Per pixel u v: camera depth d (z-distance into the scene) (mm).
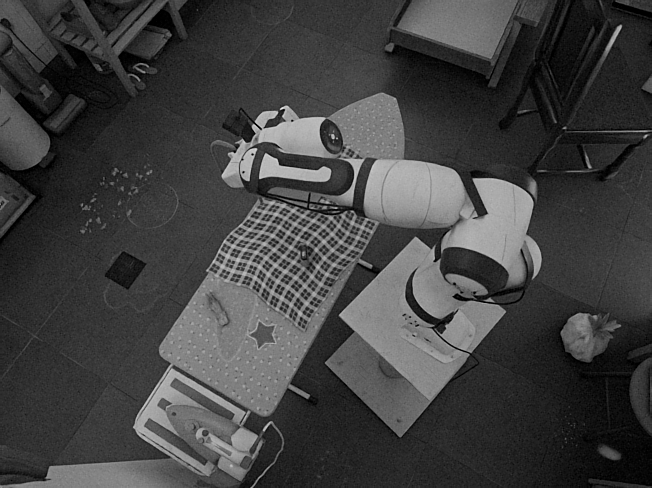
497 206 733
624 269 2339
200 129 2717
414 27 2624
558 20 1989
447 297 982
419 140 2654
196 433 1187
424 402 2110
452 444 2055
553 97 2176
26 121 2473
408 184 739
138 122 2747
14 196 2499
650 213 2451
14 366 2226
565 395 2122
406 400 2115
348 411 2117
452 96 2765
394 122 1667
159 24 3038
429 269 1007
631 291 2295
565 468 2008
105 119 2761
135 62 2921
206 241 2449
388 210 770
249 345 1381
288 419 2110
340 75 2844
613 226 2428
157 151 2667
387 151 1622
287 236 1509
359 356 2194
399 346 1361
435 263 997
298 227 1520
